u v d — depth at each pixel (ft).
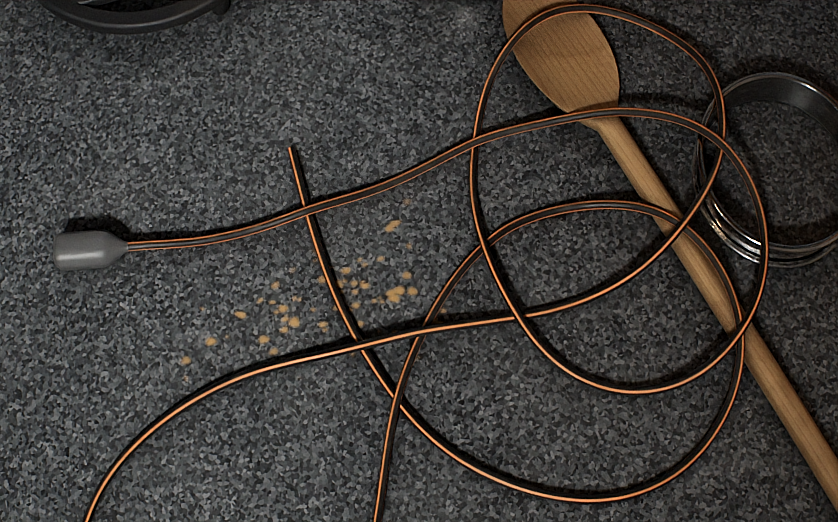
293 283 1.930
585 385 1.868
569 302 1.903
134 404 1.857
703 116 1.969
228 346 1.892
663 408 1.854
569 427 1.844
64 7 2.053
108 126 2.034
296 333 1.900
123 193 1.988
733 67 2.075
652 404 1.856
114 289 1.927
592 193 1.987
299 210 1.945
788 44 2.093
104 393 1.863
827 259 1.944
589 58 2.062
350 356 1.886
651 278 1.932
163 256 1.947
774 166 2.005
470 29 2.102
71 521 1.789
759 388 1.865
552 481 1.813
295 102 2.049
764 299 1.919
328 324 1.905
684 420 1.847
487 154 2.013
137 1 2.126
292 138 2.024
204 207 1.979
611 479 1.814
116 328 1.902
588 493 1.806
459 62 2.077
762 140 2.023
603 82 2.041
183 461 1.825
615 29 2.102
